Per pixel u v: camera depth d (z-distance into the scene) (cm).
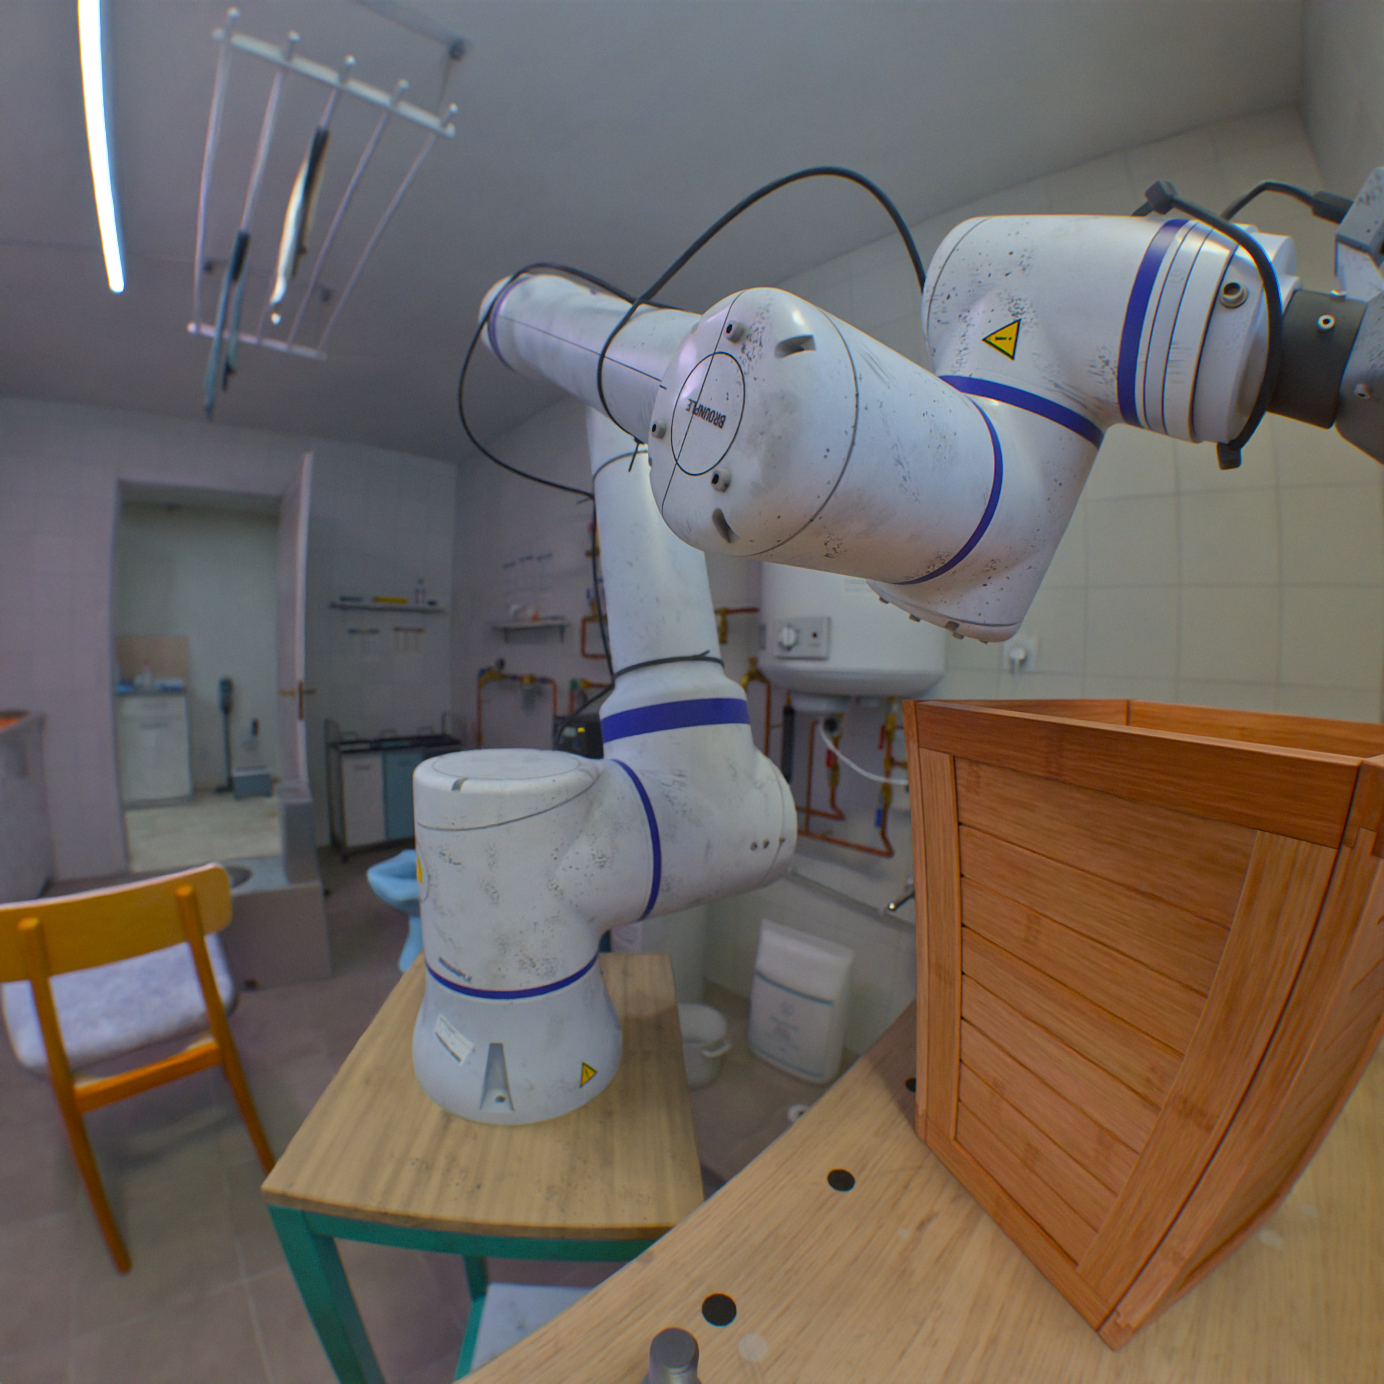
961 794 29.2
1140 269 16.9
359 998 170.3
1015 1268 21.4
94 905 71.8
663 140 109.1
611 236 145.8
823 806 163.4
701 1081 139.9
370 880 186.6
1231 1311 15.1
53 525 205.1
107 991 82.4
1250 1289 15.8
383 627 333.9
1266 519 81.8
